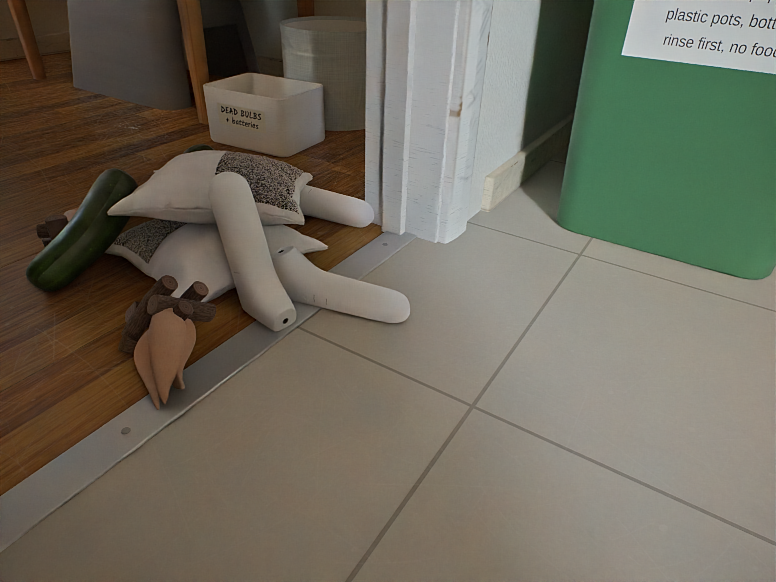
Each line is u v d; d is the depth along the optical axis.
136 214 0.504
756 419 0.429
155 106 1.108
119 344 0.445
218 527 0.338
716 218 0.590
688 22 0.520
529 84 0.749
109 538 0.330
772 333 0.525
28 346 0.477
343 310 0.524
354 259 0.615
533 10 0.674
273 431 0.404
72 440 0.392
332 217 0.680
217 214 0.467
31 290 0.550
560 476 0.378
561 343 0.502
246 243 0.475
